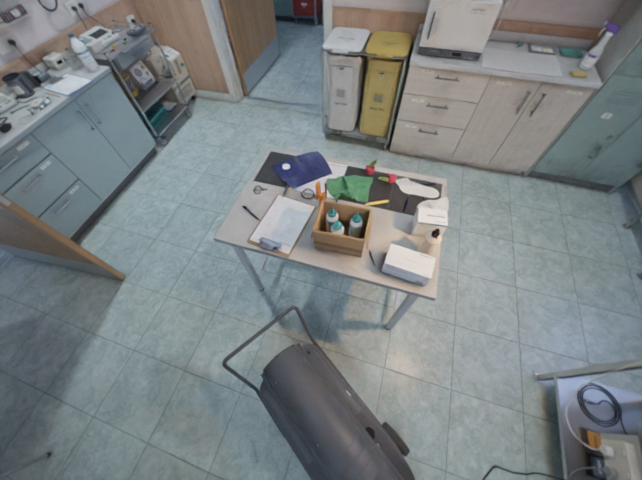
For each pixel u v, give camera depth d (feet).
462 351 5.513
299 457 4.065
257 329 5.932
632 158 6.496
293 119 9.912
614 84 5.458
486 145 7.329
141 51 7.570
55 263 6.835
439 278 6.381
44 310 6.365
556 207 7.327
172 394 5.323
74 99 6.334
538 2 5.862
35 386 5.483
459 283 6.294
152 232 7.456
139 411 5.183
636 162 6.538
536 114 6.311
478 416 4.913
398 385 5.242
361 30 7.070
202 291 6.462
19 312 6.364
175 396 5.299
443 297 6.134
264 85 11.255
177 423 5.056
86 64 6.522
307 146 9.080
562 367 5.268
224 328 5.973
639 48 4.903
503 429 4.791
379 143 9.010
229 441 4.878
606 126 6.124
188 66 9.963
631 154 6.429
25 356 5.812
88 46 6.971
